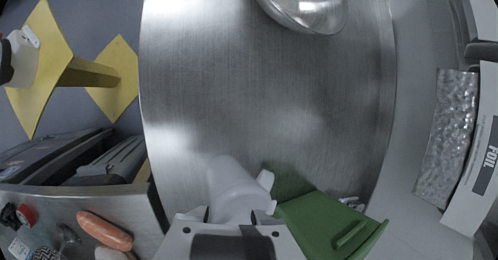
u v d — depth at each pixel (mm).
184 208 241
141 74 171
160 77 183
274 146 281
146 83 177
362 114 383
